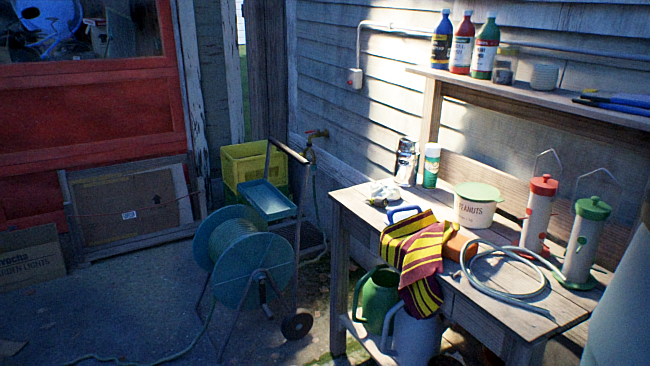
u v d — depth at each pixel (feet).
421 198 5.940
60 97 9.387
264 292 6.709
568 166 5.017
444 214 5.535
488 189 5.289
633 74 4.316
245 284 6.808
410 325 5.606
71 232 8.772
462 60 5.388
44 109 9.322
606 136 4.390
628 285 2.825
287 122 11.314
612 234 4.524
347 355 7.089
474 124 6.069
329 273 9.070
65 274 8.876
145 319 7.788
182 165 11.152
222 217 7.385
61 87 9.333
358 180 8.773
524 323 3.778
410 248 4.740
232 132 11.014
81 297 8.312
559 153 5.090
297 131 10.881
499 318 3.828
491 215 5.167
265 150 11.223
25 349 7.158
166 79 10.292
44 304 8.131
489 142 5.934
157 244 9.988
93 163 10.125
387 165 7.946
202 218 10.066
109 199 9.492
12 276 8.387
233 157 10.861
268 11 10.087
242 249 6.556
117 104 9.967
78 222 9.396
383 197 5.601
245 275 6.736
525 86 4.868
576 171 4.950
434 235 4.719
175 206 10.219
